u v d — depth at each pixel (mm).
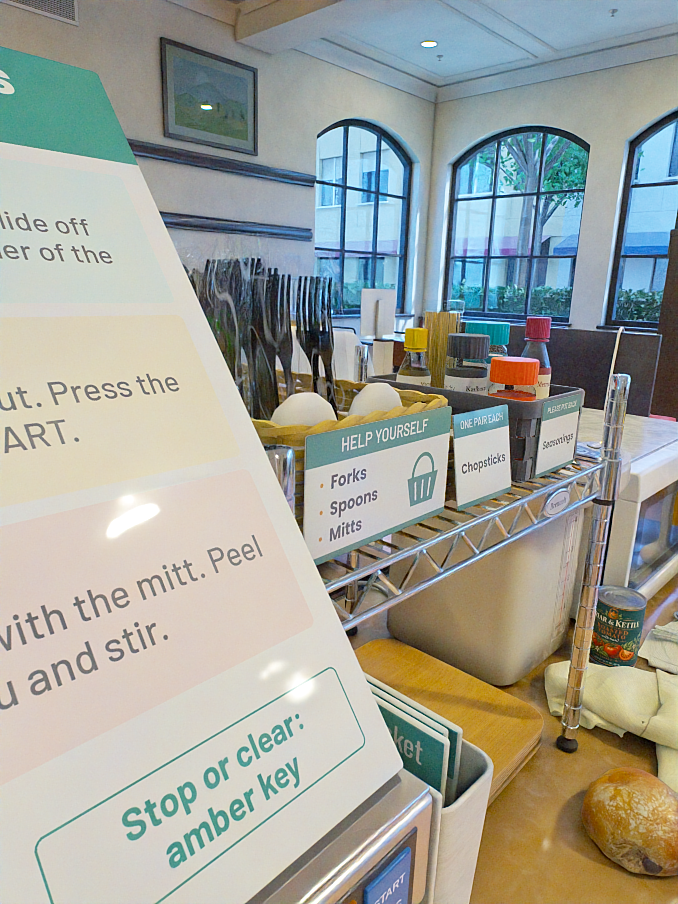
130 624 203
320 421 393
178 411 251
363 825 220
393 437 404
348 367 1156
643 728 729
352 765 230
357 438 378
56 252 248
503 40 5116
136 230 280
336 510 377
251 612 232
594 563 678
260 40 4718
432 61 5682
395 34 5099
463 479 486
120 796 180
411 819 229
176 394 254
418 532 884
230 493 249
